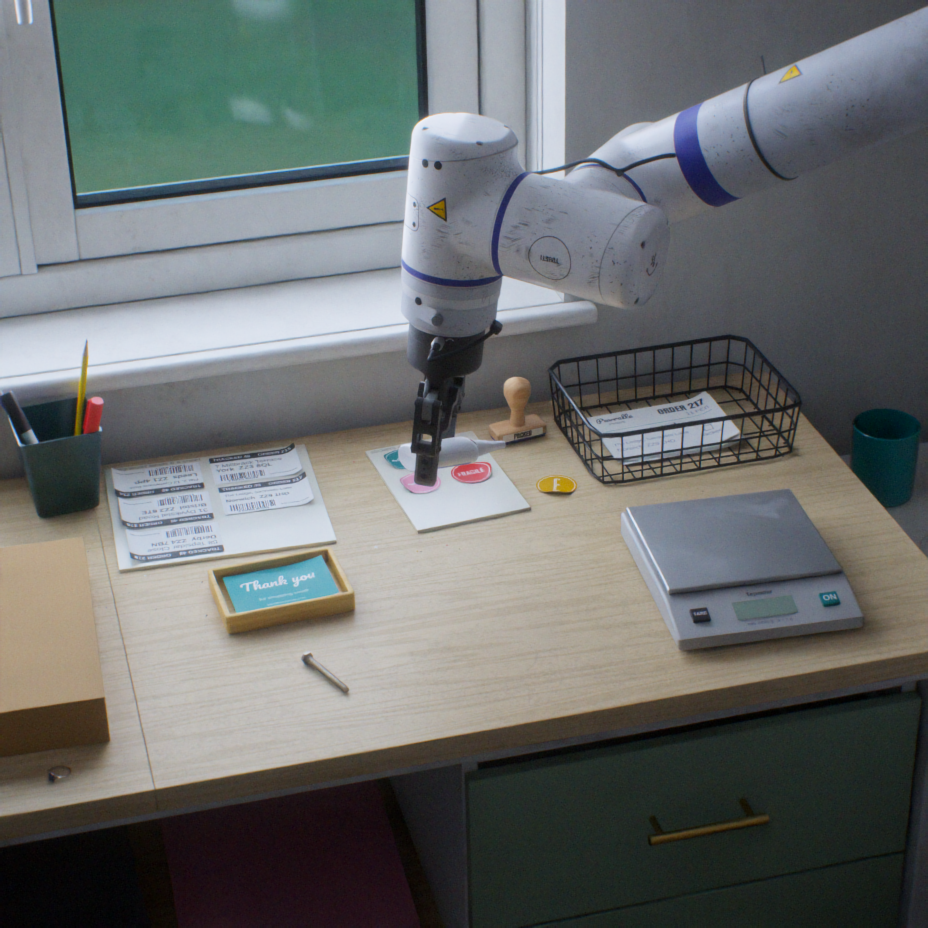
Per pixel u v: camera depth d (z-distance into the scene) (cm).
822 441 235.5
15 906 221.4
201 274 245.1
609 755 199.7
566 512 223.3
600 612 206.4
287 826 231.9
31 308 241.6
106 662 200.8
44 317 241.4
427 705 193.6
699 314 247.7
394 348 236.2
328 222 247.5
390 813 236.4
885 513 221.6
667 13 227.9
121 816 184.2
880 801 211.9
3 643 195.2
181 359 231.1
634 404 244.3
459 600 208.9
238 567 211.5
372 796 236.3
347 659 200.3
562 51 227.9
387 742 188.8
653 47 229.5
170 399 235.1
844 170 243.3
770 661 198.5
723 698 195.6
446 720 191.5
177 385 234.5
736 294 247.7
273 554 217.2
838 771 208.4
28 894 223.1
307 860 226.8
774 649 200.2
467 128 191.8
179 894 222.5
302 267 248.0
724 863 210.5
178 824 232.6
